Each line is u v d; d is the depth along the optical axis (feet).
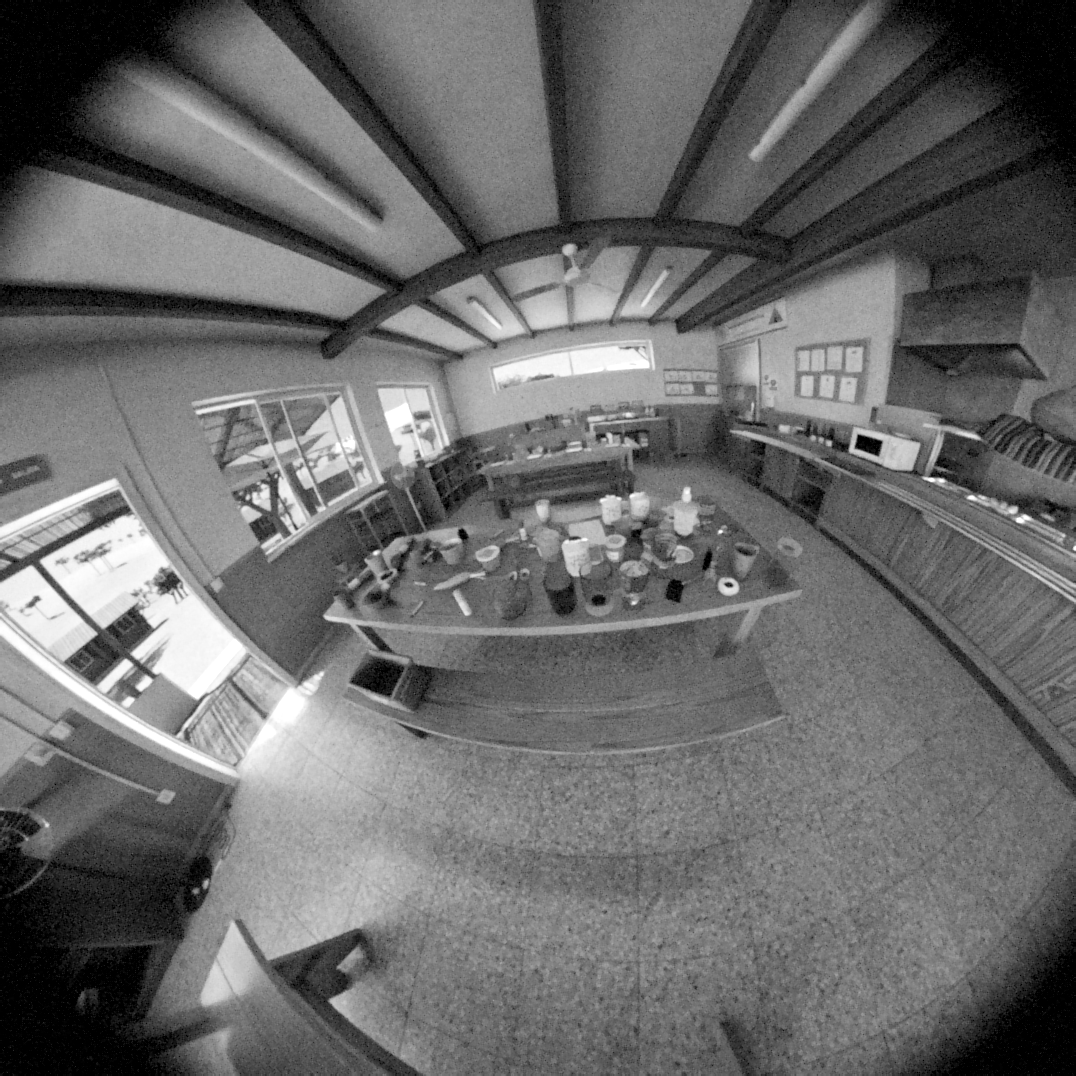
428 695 2.477
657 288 6.100
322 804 1.618
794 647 3.005
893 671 1.529
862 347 2.457
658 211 2.152
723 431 13.419
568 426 14.038
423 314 5.969
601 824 1.784
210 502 2.163
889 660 1.706
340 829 1.366
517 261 3.749
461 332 8.945
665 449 15.008
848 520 3.964
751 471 9.264
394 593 2.921
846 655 2.323
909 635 1.695
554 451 9.454
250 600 3.102
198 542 1.898
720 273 4.395
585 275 3.756
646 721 1.894
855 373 3.126
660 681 2.227
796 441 5.518
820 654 2.632
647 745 1.684
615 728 1.909
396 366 8.659
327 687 3.903
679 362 11.821
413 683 2.396
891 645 1.853
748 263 3.339
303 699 3.496
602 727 1.946
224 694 2.974
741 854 0.940
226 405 2.217
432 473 11.755
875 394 2.748
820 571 4.135
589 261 3.161
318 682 4.010
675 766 2.237
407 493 10.274
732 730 1.524
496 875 1.252
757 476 8.904
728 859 0.953
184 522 1.571
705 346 10.805
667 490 10.100
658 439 15.090
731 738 2.280
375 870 1.004
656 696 2.094
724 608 1.810
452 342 9.891
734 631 2.345
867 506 3.225
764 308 5.526
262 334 2.273
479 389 14.043
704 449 14.960
